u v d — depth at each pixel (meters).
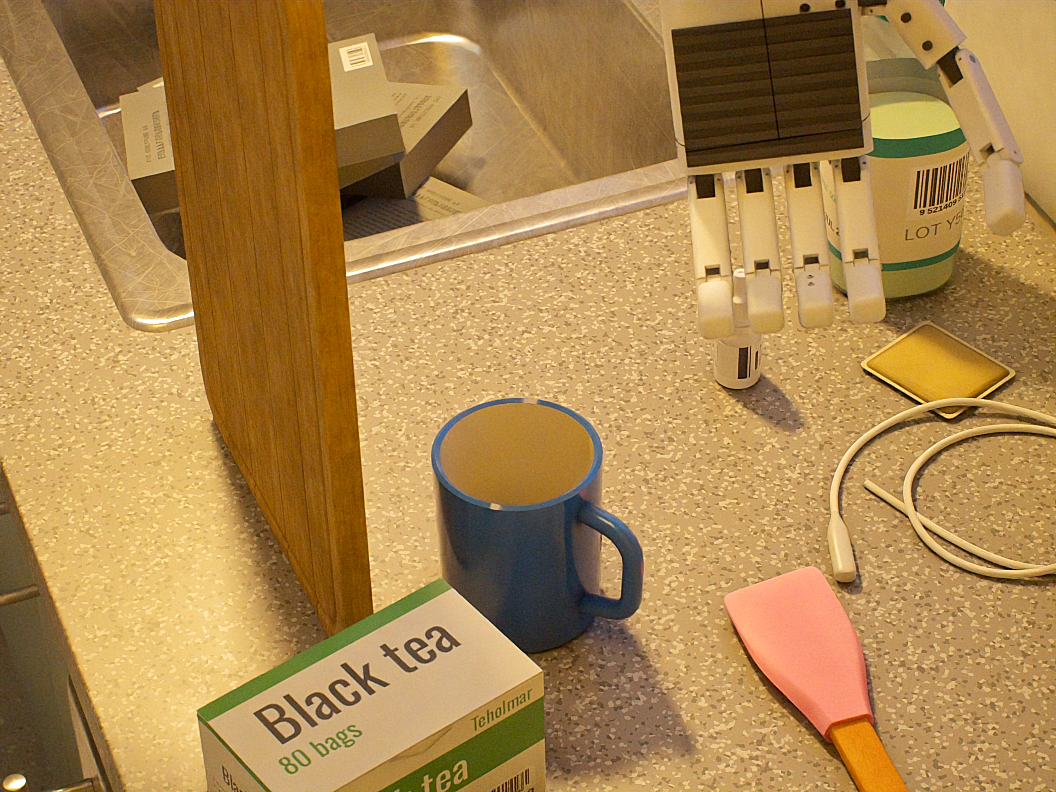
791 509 1.308
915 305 1.434
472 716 1.091
